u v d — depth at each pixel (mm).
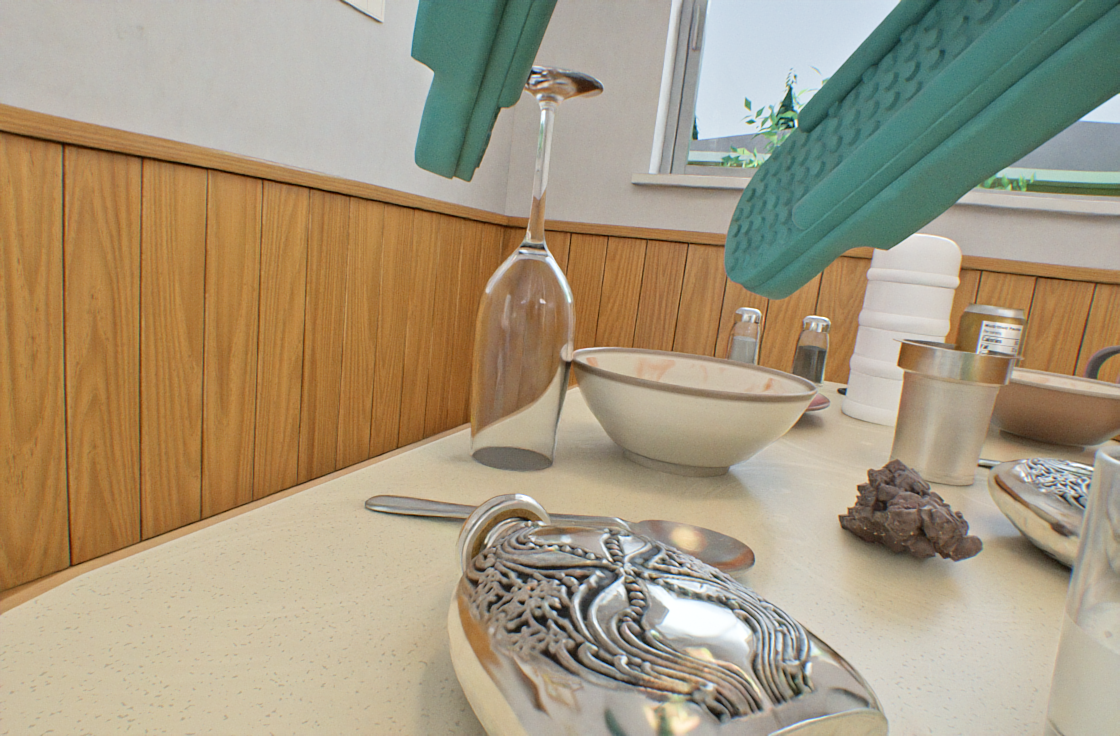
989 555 335
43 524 742
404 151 1251
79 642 190
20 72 664
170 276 839
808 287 1378
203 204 864
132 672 180
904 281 616
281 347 1029
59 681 173
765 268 124
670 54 1487
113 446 807
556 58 1551
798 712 137
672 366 503
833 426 607
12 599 207
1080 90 80
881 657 231
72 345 741
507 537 205
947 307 620
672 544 295
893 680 217
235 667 188
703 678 137
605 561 180
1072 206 1170
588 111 1536
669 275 1488
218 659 191
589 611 156
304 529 280
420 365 1388
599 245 1544
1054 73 79
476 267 1531
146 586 224
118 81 752
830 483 430
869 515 316
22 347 692
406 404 1365
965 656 236
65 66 699
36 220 683
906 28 101
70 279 726
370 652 203
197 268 873
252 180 928
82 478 777
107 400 790
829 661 154
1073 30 75
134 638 195
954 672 225
